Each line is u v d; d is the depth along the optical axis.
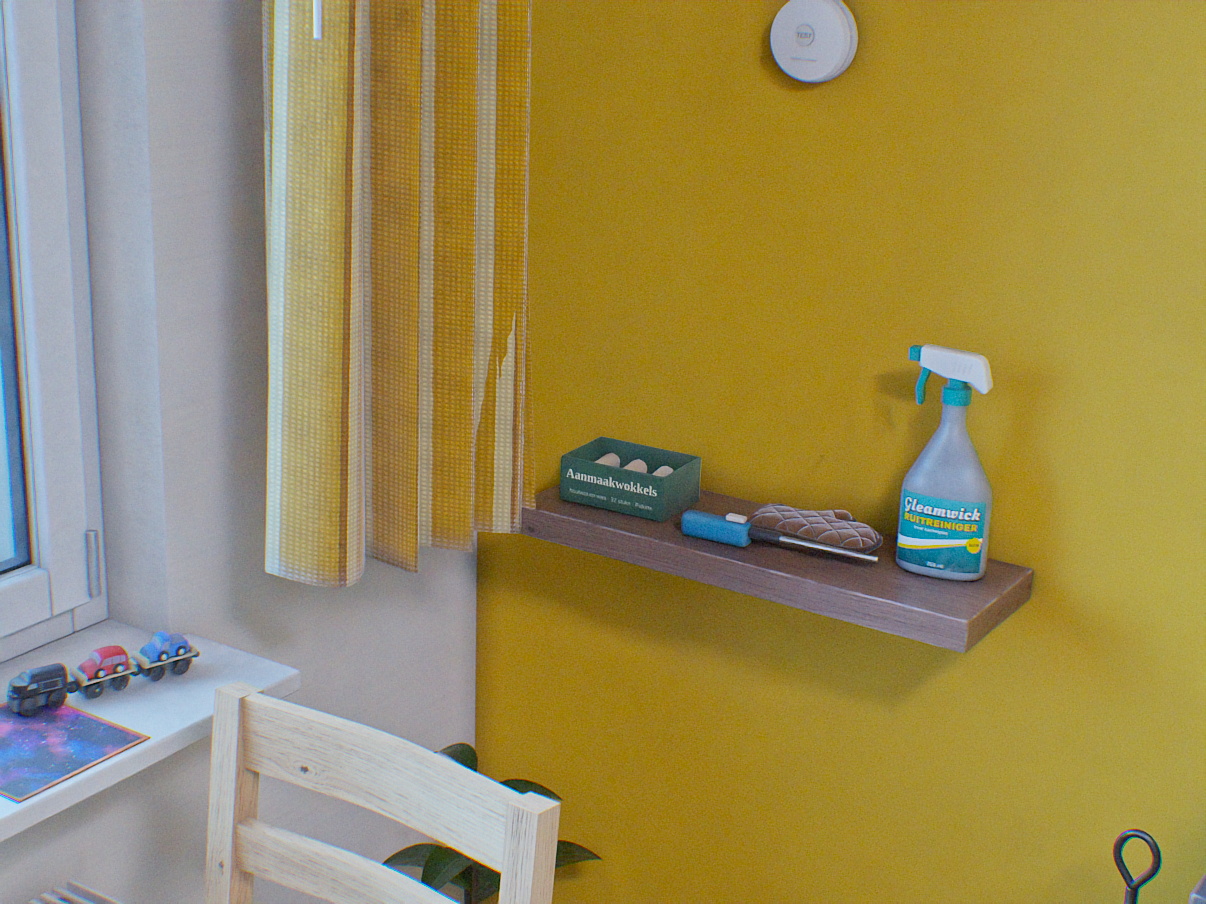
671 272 2.422
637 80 2.380
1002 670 2.300
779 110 2.280
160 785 2.255
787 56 2.211
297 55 1.876
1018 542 2.246
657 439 2.499
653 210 2.414
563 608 2.659
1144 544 2.159
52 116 2.019
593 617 2.633
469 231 2.035
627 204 2.434
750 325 2.377
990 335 2.201
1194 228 2.039
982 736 2.338
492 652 2.754
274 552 2.058
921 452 2.288
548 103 2.463
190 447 2.185
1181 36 1.997
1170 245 2.058
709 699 2.557
